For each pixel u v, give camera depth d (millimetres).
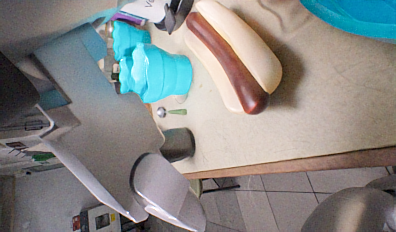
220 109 243
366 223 355
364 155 119
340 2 81
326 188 929
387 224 464
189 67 296
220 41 180
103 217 4172
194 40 212
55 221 3866
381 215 410
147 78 249
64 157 52
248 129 203
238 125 216
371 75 113
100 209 3801
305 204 1027
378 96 111
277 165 174
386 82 108
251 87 141
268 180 1232
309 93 145
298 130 155
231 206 1584
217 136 253
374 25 53
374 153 114
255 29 185
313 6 67
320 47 136
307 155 150
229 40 168
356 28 58
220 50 178
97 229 3656
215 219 1810
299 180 1047
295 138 158
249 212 1404
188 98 317
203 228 82
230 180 1571
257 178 1312
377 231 372
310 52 142
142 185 56
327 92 134
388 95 107
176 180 67
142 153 60
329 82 133
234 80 157
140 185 55
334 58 129
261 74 132
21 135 1668
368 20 77
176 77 284
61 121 52
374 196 426
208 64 195
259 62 134
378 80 111
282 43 162
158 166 61
